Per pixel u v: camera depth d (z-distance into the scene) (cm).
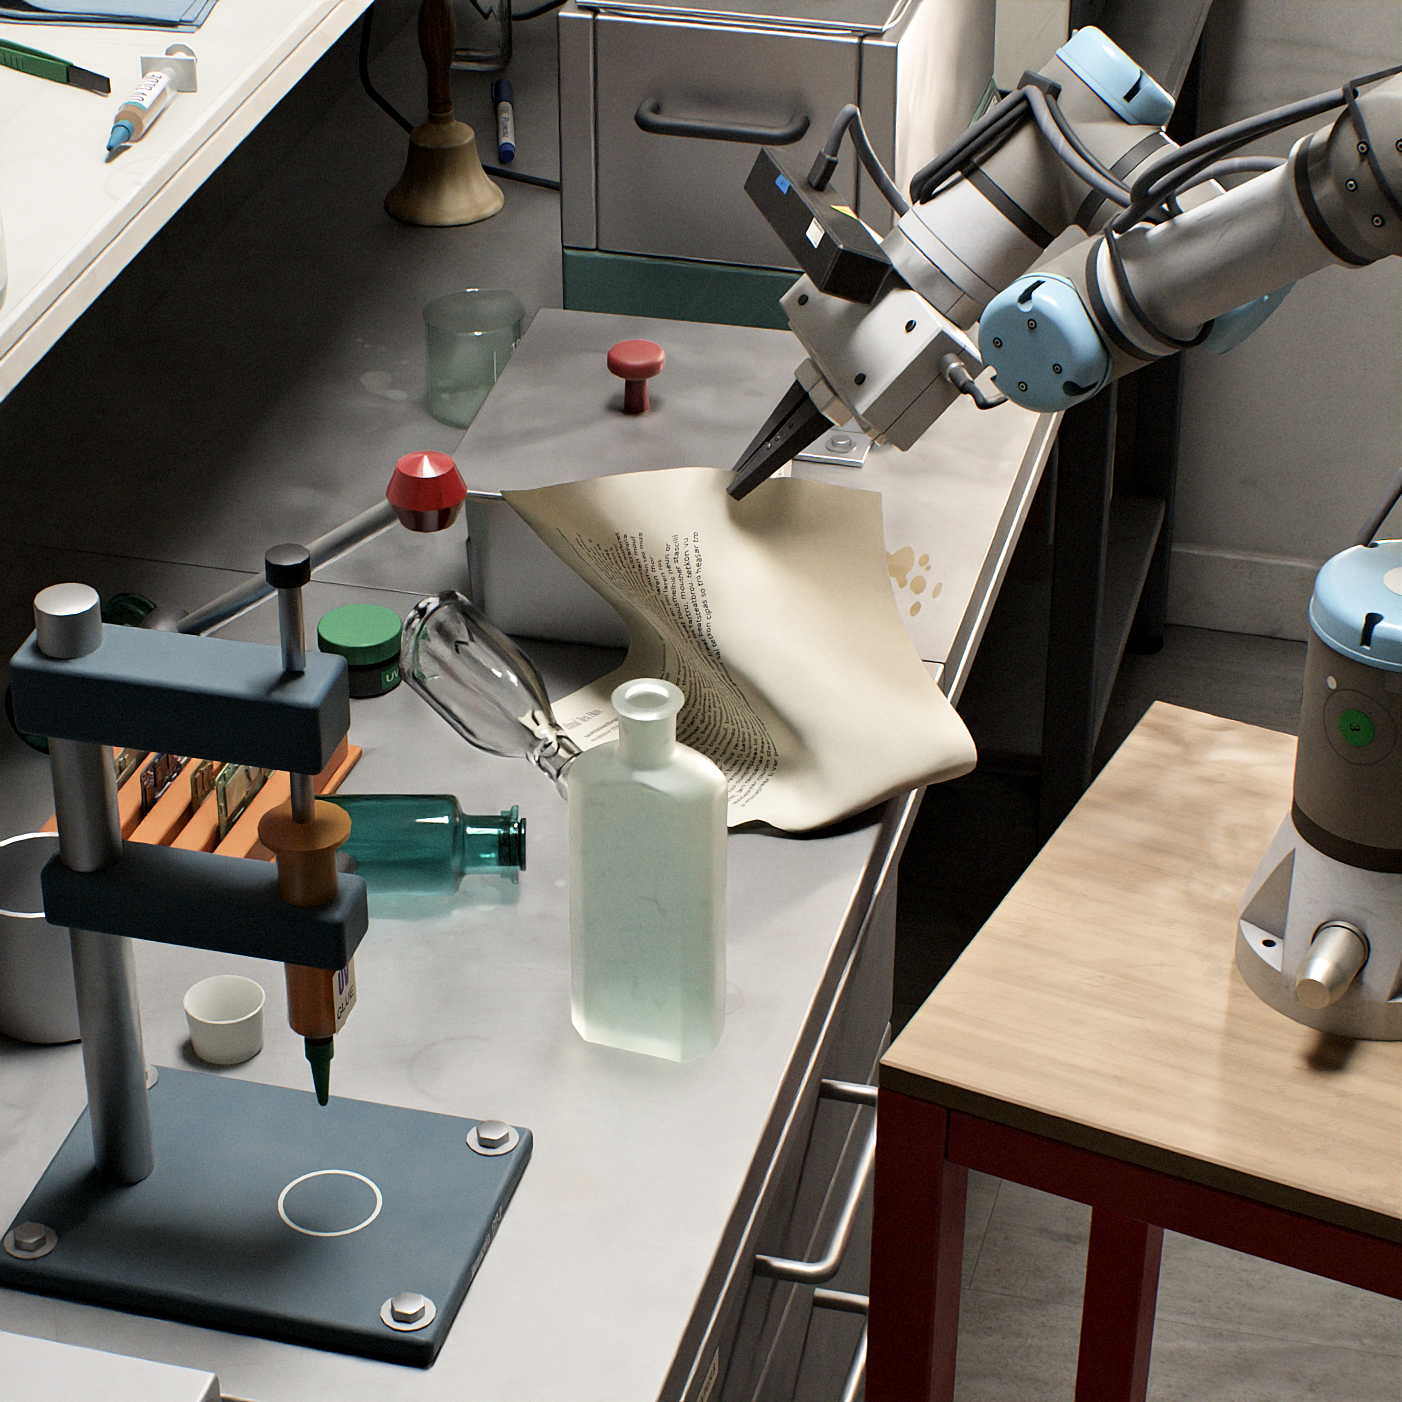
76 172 171.7
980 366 175.2
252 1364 149.2
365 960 173.5
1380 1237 155.6
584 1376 148.3
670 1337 150.3
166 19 187.2
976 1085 162.7
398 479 139.0
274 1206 155.8
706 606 182.3
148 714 142.3
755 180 179.9
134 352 230.2
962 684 202.1
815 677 181.9
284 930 146.4
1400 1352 274.6
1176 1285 282.2
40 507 212.8
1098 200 173.9
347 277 239.1
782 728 182.4
